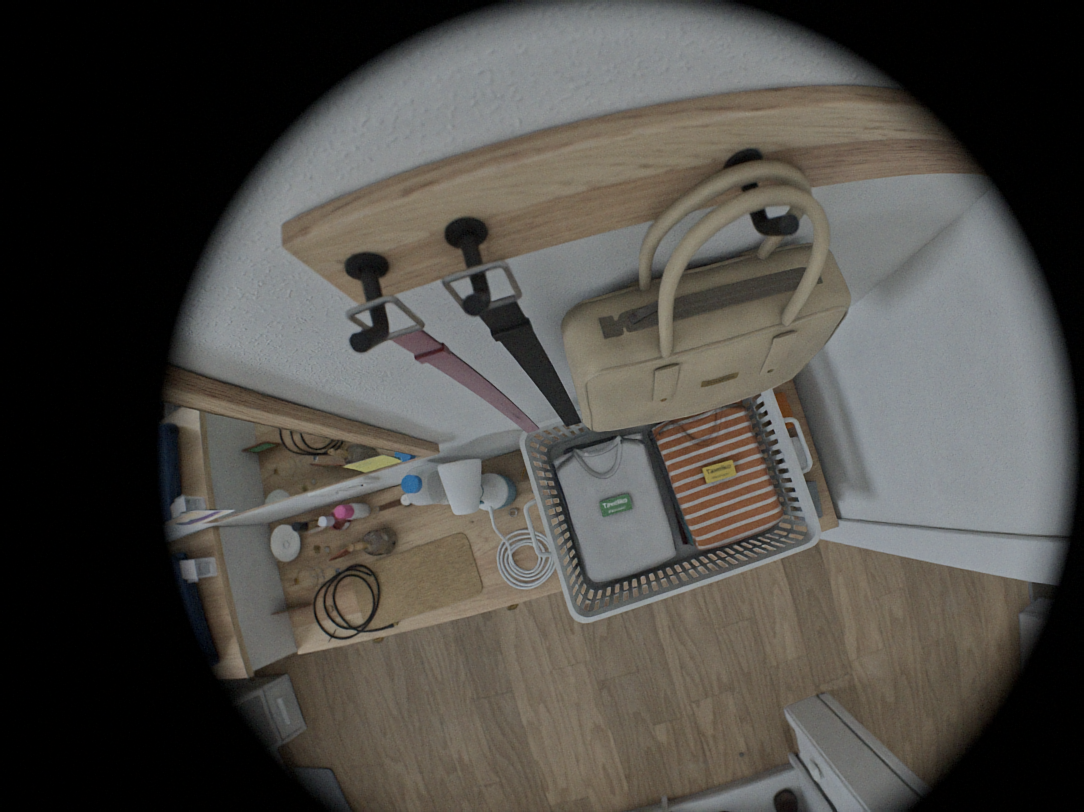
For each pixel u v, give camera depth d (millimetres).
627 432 890
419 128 171
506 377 541
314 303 270
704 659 1761
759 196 214
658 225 256
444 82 152
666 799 1668
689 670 1757
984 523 486
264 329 274
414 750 1721
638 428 890
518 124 187
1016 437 408
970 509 507
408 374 441
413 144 179
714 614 1782
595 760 1715
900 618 1768
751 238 361
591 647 1771
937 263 454
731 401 491
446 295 318
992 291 388
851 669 1747
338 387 414
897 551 682
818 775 1372
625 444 797
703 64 176
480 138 189
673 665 1760
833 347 741
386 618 1052
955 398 491
